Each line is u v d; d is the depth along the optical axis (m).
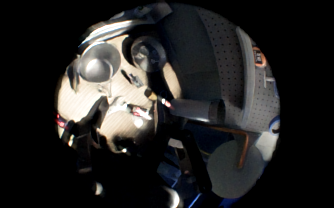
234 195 0.175
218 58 0.231
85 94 0.164
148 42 0.260
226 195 0.198
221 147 0.401
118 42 0.194
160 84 0.360
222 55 0.214
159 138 0.065
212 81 0.333
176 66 0.391
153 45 0.279
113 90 0.227
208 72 0.318
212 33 0.176
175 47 0.316
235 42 0.151
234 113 0.331
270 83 0.136
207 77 0.335
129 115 0.281
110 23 0.125
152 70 0.305
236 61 0.195
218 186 0.254
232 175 0.260
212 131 0.554
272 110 0.171
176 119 0.475
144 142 0.340
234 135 0.394
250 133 0.336
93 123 0.064
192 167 0.054
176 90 0.442
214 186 0.263
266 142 0.268
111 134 0.238
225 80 0.270
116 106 0.236
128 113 0.277
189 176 0.052
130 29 0.221
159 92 0.363
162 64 0.308
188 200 5.054
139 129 0.317
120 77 0.235
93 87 0.179
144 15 0.177
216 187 0.255
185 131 0.077
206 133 0.613
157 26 0.266
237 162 0.281
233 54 0.186
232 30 0.125
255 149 0.276
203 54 0.273
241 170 0.241
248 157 0.275
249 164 0.246
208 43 0.228
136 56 0.246
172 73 0.402
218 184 0.262
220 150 0.391
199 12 0.131
